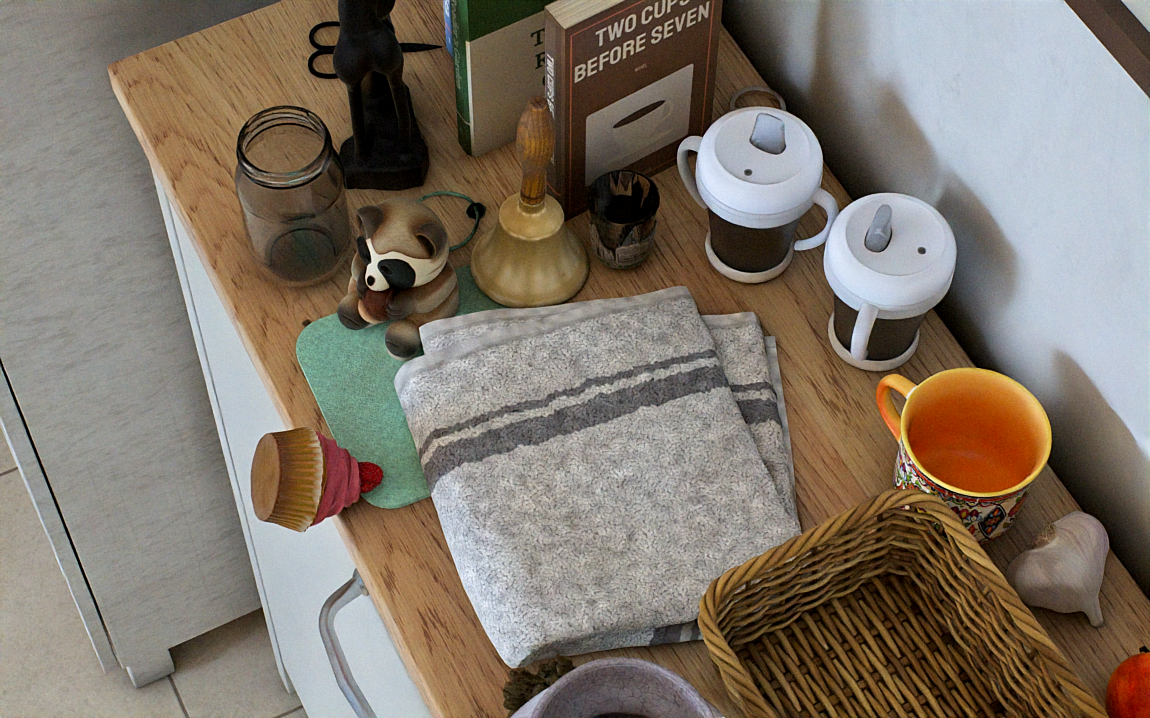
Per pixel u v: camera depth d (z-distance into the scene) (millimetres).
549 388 1362
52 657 2437
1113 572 1329
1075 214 1254
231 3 1641
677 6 1373
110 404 1964
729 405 1368
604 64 1374
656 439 1345
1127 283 1229
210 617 2356
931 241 1342
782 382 1409
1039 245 1308
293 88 1555
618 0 1336
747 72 1564
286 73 1563
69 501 2053
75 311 1837
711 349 1397
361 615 1529
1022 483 1268
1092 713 1190
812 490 1362
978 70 1294
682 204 1494
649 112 1446
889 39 1387
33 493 2018
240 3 1646
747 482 1335
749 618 1275
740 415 1368
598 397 1359
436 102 1547
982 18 1266
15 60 1580
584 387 1363
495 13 1409
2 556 2511
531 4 1421
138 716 2395
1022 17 1223
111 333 1884
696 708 1068
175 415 2027
